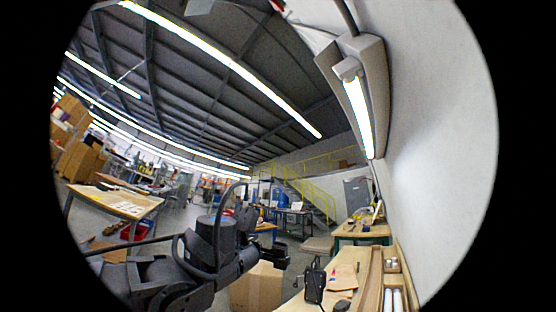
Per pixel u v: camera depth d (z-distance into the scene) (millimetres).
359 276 197
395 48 73
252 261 123
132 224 375
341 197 4005
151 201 985
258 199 4763
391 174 353
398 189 273
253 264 122
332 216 3880
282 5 469
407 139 144
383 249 313
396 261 173
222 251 90
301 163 10746
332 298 133
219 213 94
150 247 705
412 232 128
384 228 591
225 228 106
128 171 3235
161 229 1376
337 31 213
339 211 3776
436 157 63
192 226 2270
